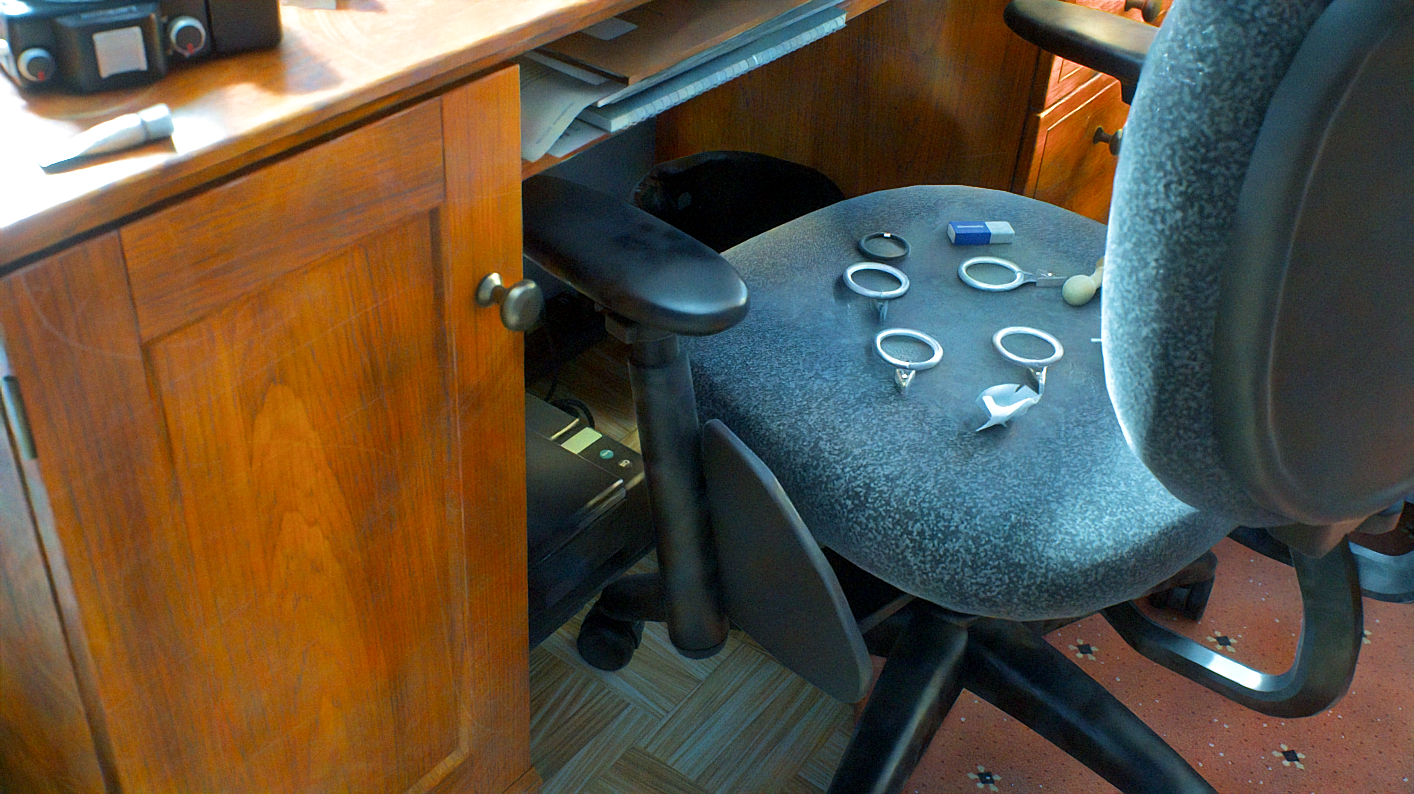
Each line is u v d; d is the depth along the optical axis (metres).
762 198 1.742
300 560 0.839
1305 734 1.383
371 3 0.796
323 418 0.807
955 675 1.251
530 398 1.564
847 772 1.167
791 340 1.118
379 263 0.794
